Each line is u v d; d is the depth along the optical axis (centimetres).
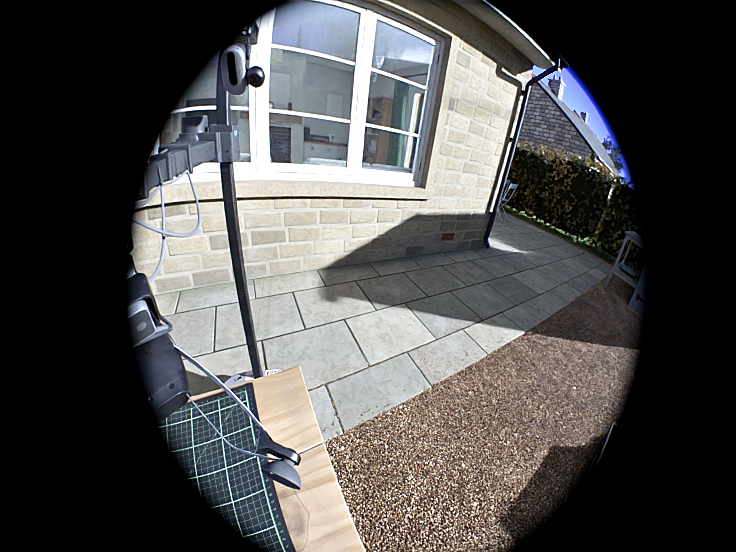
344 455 104.8
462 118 246.4
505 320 217.4
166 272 161.0
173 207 146.9
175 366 19.6
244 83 51.3
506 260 348.8
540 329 214.9
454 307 221.3
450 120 239.9
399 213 259.2
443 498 95.8
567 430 129.3
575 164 541.2
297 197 194.6
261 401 40.7
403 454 109.8
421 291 234.9
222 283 190.5
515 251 392.6
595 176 500.6
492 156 297.7
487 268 310.8
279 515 27.4
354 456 105.2
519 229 533.8
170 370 19.0
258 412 38.9
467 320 208.0
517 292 268.6
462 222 323.5
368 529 82.5
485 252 359.9
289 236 205.5
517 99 276.2
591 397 153.0
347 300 202.2
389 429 119.2
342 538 27.1
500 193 327.5
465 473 105.6
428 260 298.9
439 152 251.2
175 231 153.8
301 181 194.8
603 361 187.9
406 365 155.3
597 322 244.5
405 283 242.4
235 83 53.9
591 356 191.9
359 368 147.2
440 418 128.2
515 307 240.1
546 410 140.8
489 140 282.4
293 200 193.9
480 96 245.2
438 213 291.2
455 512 91.6
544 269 349.0
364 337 169.7
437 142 243.0
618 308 287.2
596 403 147.7
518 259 362.5
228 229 76.2
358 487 94.9
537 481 103.7
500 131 285.6
